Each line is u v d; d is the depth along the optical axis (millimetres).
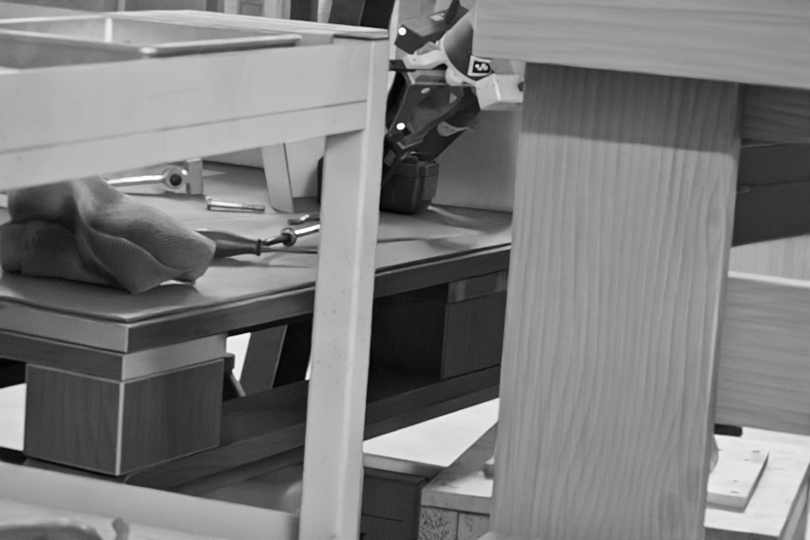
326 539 1532
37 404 1910
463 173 2669
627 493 1575
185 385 1941
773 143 3108
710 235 1532
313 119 1410
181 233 2016
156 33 1530
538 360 1587
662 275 1547
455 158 2670
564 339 1578
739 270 3097
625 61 1435
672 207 1539
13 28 1436
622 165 1548
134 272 1979
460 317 2345
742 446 2366
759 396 1555
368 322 1528
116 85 1180
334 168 1498
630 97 1541
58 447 1903
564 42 1448
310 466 1530
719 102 1519
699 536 1568
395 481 2830
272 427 2084
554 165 1566
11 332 1916
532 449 1596
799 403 1546
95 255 1965
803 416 1546
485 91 2016
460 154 2669
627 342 1562
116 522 1337
